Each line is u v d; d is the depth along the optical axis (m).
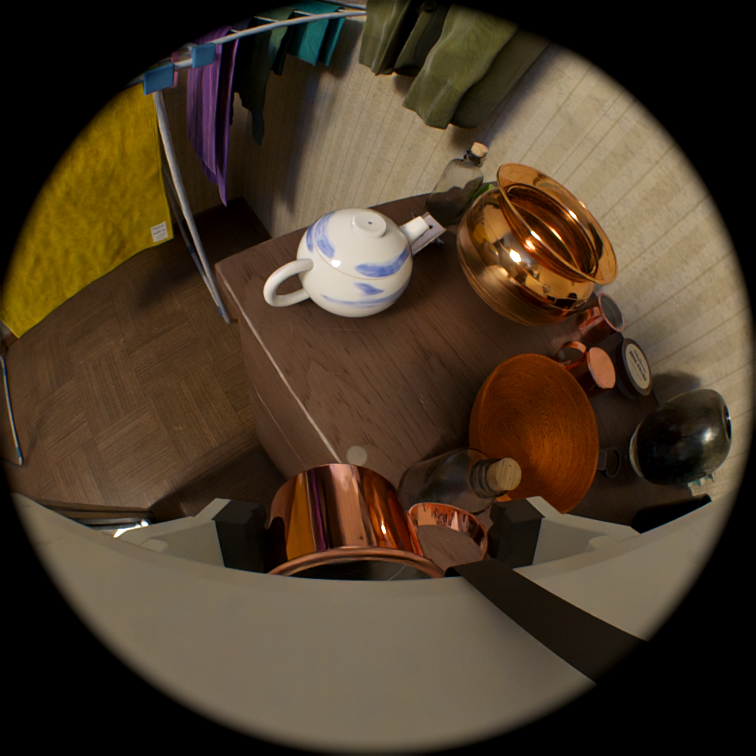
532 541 0.075
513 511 0.081
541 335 0.327
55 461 0.723
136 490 0.806
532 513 0.078
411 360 0.272
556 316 0.263
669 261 0.277
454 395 0.272
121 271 1.015
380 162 0.584
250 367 0.407
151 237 0.617
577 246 0.297
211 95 0.396
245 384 1.024
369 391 0.253
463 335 0.296
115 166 0.387
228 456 0.934
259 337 0.245
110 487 0.777
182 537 0.065
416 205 0.344
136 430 0.868
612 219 0.319
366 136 0.566
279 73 0.449
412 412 0.257
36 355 0.796
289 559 0.067
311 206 0.860
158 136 0.403
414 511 0.108
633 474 0.306
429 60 0.237
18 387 0.728
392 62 0.296
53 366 0.816
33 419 0.727
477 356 0.292
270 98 0.711
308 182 0.809
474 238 0.259
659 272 0.297
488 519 0.243
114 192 0.435
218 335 1.051
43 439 0.725
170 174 0.868
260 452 0.967
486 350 0.297
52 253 0.409
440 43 0.218
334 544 0.068
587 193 0.327
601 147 0.271
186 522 0.070
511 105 0.326
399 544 0.072
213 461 0.916
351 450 0.234
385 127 0.518
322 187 0.774
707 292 0.245
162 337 0.990
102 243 0.507
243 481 0.922
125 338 0.947
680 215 0.232
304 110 0.647
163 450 0.878
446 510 0.106
